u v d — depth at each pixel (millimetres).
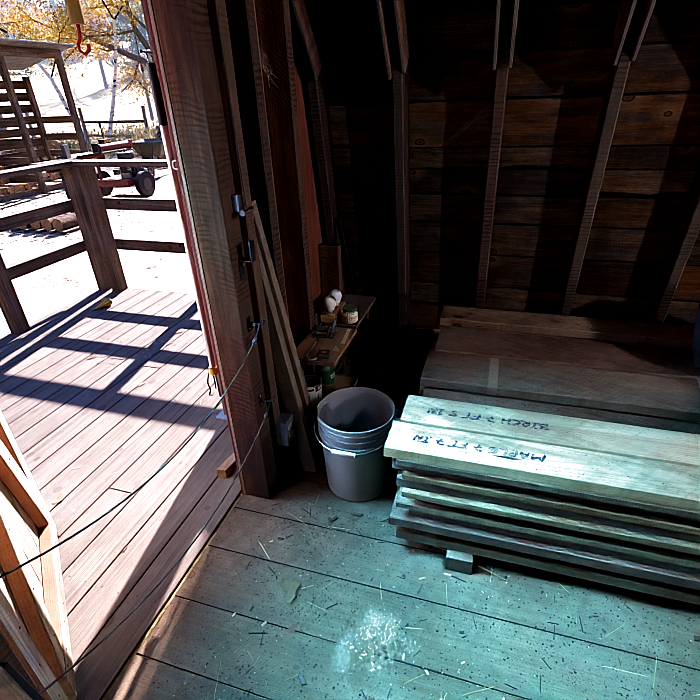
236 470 2092
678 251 2010
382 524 1809
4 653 862
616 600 1511
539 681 1315
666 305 2160
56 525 1858
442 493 1523
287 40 1642
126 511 1907
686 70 1740
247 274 1612
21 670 900
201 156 1320
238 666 1379
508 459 1421
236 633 1464
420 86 2019
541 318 2259
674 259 2044
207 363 2940
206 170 1335
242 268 1513
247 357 1620
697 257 2126
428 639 1427
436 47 1915
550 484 1372
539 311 2516
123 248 3977
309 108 2144
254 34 1436
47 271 4667
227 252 1442
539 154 2050
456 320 2286
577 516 1409
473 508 1489
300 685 1329
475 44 1872
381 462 1842
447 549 1627
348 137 2237
